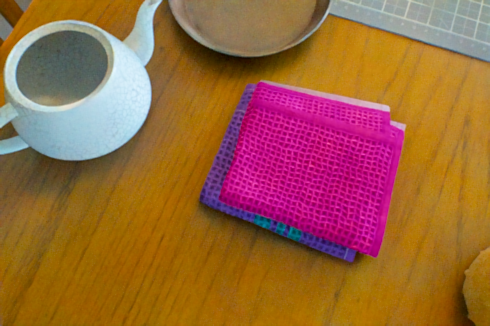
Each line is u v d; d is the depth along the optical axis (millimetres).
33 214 432
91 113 386
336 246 404
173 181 443
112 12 515
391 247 420
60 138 394
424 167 448
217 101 475
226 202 403
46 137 395
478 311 366
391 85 481
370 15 511
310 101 457
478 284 368
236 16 506
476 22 507
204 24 503
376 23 507
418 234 424
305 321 397
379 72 487
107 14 514
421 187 441
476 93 477
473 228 426
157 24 509
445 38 499
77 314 400
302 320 398
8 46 499
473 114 469
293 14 505
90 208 434
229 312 400
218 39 496
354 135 430
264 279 410
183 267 414
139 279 410
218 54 496
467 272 388
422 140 458
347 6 515
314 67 489
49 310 401
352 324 396
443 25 505
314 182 413
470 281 378
